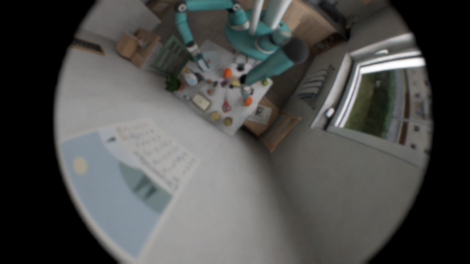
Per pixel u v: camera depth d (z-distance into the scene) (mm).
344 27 664
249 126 1244
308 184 483
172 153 308
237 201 318
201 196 252
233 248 133
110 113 185
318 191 395
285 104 1626
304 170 585
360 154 296
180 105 793
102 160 83
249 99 844
